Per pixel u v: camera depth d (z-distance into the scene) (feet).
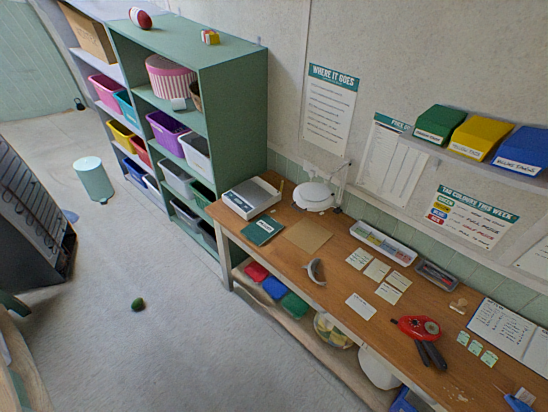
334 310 4.704
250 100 5.905
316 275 5.144
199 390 6.591
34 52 13.623
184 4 6.619
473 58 3.628
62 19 8.231
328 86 5.077
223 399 6.478
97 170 9.993
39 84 14.091
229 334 7.449
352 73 4.681
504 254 4.448
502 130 3.478
